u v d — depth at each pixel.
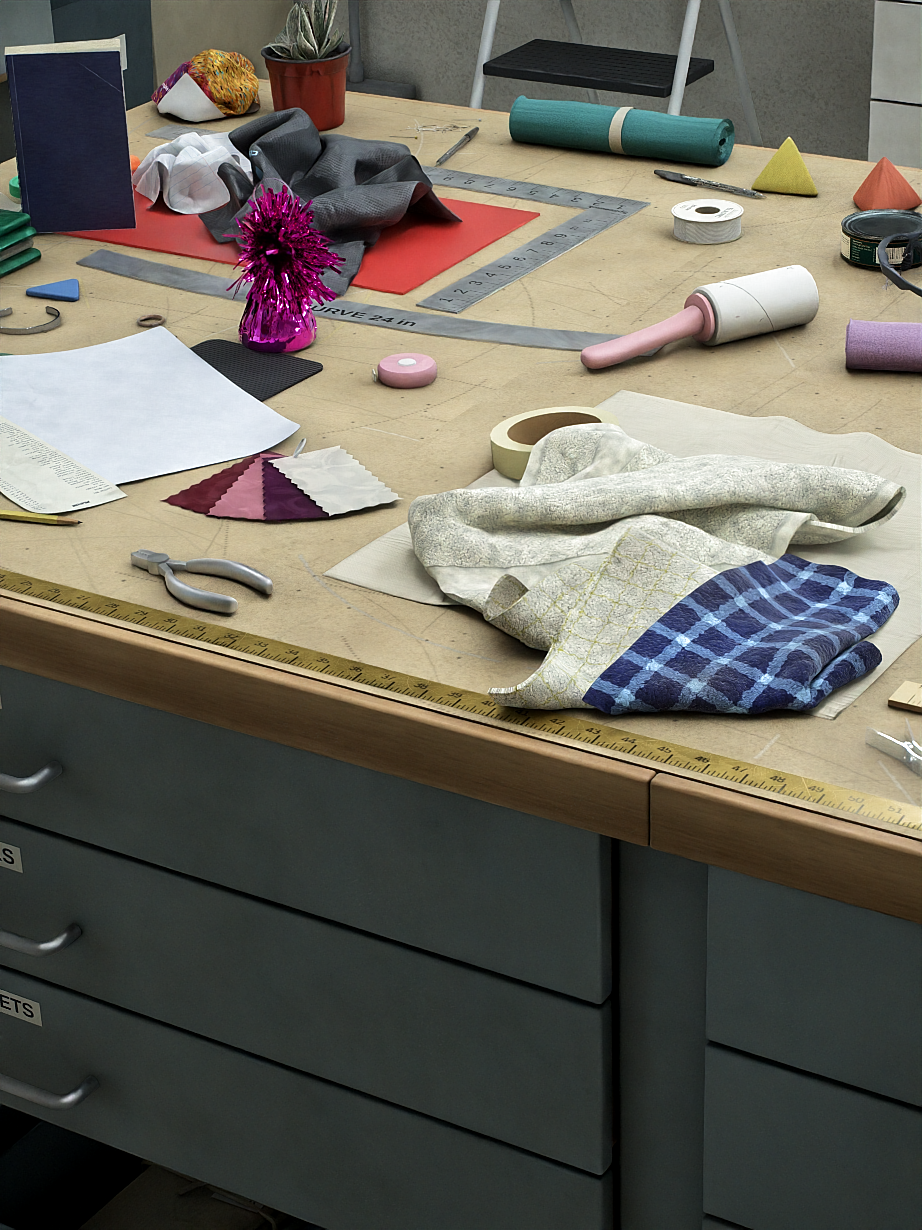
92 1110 1.994
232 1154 1.928
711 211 2.479
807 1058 1.598
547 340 2.229
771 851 1.539
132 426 2.081
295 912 1.788
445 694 1.668
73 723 1.824
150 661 1.749
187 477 1.994
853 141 5.070
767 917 1.569
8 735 1.865
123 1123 1.981
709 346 2.210
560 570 1.725
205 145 2.643
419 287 2.365
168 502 1.953
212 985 1.861
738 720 1.627
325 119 2.817
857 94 5.025
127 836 1.843
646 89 4.548
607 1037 1.691
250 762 1.747
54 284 2.386
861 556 1.832
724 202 2.487
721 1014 1.620
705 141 2.642
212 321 2.302
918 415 2.060
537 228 2.506
